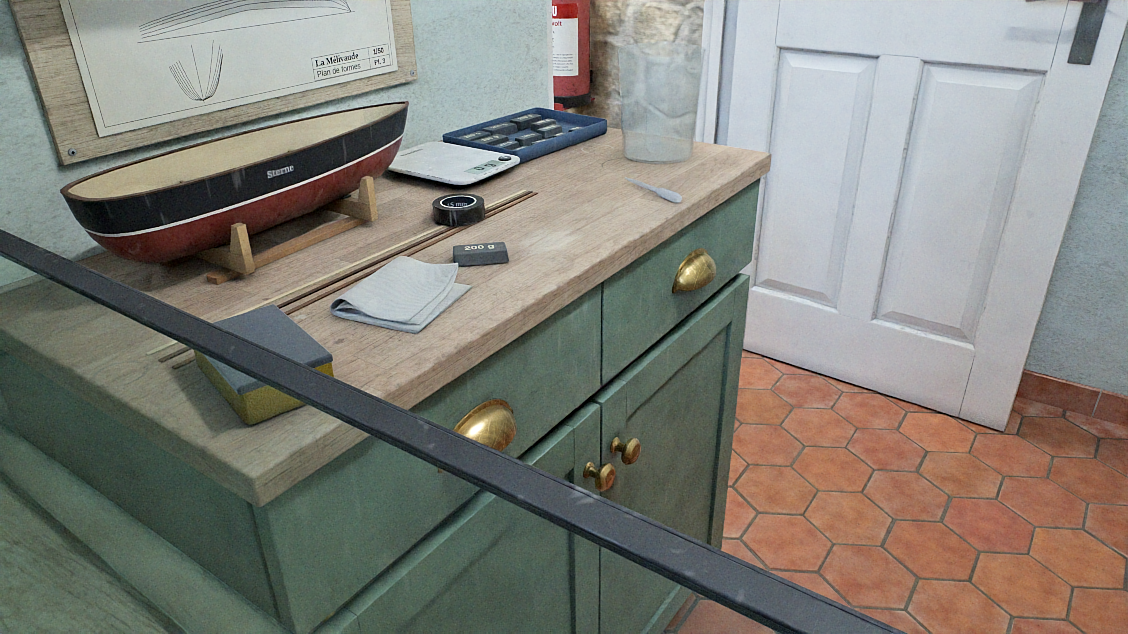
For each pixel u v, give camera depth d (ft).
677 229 3.092
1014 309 5.944
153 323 1.082
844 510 5.602
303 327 2.263
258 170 2.512
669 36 7.440
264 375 0.956
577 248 2.745
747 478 5.926
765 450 6.224
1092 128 5.216
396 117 3.099
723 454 4.430
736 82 6.598
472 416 2.325
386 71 3.584
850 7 5.838
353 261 2.676
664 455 3.764
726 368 4.119
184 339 1.044
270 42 3.074
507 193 3.275
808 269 6.862
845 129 6.212
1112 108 5.678
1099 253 6.080
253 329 2.011
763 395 6.913
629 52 7.755
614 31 7.760
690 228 3.270
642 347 3.186
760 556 5.223
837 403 6.788
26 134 2.499
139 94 2.719
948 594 4.915
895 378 6.743
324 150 2.725
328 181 2.793
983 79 5.514
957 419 6.558
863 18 5.813
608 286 2.819
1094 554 5.193
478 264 2.626
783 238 6.895
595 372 2.908
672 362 3.484
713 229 3.473
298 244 2.756
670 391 3.619
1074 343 6.432
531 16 4.373
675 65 7.532
